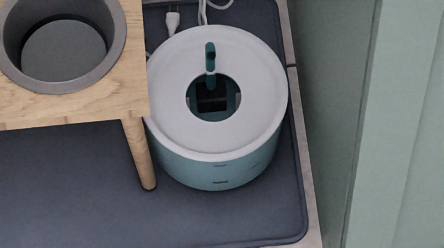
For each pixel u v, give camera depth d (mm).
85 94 1651
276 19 1946
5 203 1801
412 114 1298
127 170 1825
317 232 1774
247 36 1802
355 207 1452
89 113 1636
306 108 1816
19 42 1745
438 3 1145
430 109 1309
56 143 1849
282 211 1788
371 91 1254
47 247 1766
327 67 1541
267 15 1957
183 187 1810
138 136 1702
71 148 1844
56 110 1640
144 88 1654
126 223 1782
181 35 1804
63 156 1838
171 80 1785
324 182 1674
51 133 1858
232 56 1803
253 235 1770
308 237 1771
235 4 1968
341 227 1538
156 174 1821
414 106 1286
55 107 1642
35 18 1759
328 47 1516
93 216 1789
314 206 1795
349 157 1416
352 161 1406
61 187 1813
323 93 1603
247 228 1776
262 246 1760
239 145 1729
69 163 1832
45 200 1803
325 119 1605
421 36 1185
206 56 1729
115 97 1648
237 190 1806
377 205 1454
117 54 1678
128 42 1691
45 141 1851
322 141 1657
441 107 1308
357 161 1370
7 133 1859
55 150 1843
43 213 1792
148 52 1926
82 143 1848
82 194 1806
